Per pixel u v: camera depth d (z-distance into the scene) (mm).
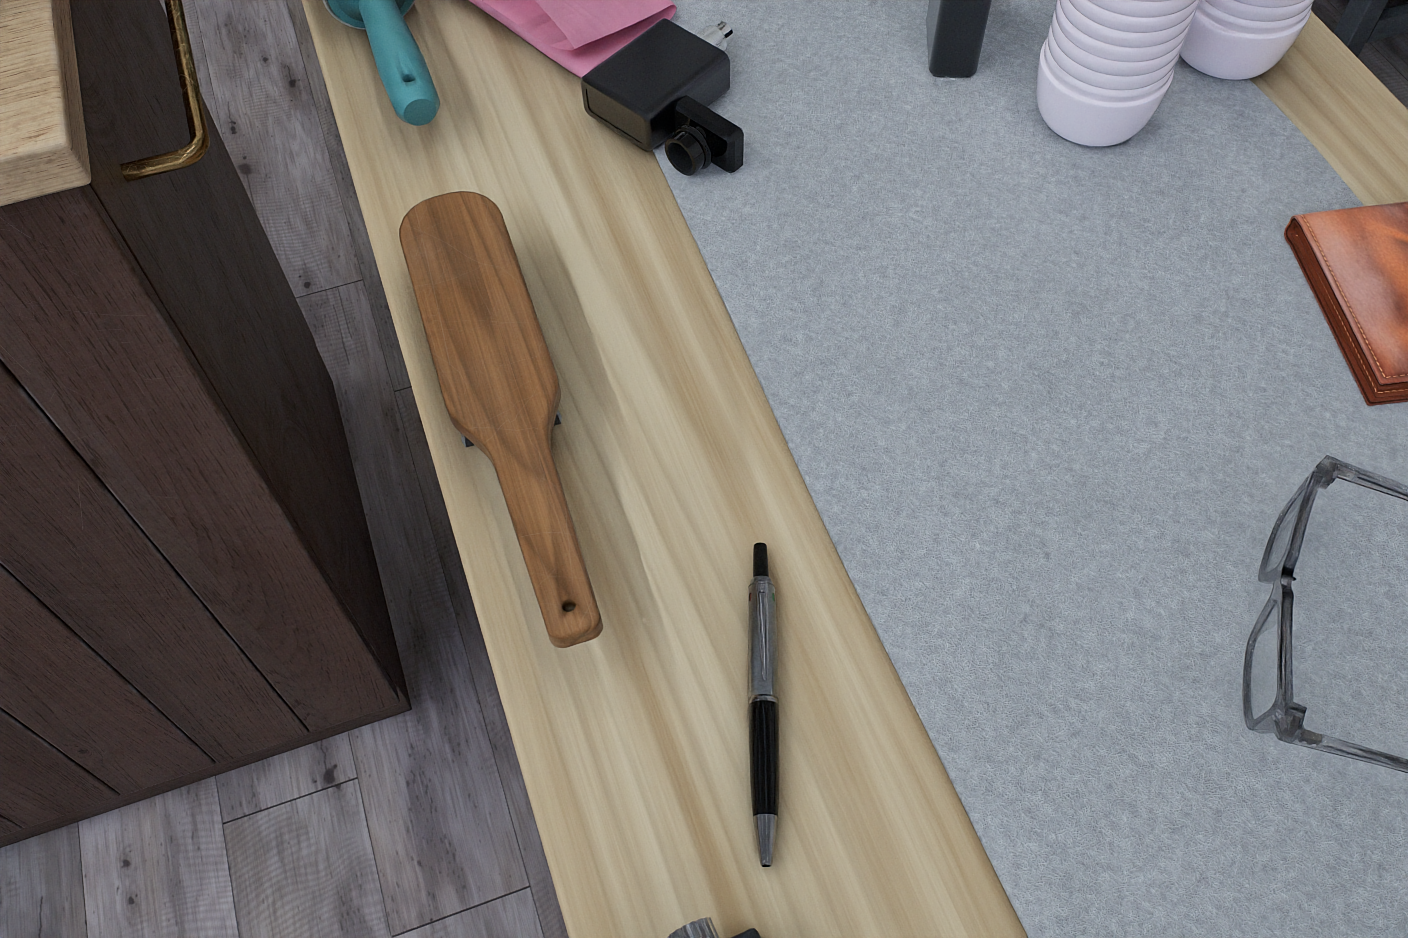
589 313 625
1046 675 513
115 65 862
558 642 488
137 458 863
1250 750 494
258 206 1836
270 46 2031
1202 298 620
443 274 585
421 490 1564
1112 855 473
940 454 572
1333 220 623
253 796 1354
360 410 1632
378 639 1302
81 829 1337
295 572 1049
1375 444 571
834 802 488
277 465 1013
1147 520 551
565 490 568
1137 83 631
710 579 543
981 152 678
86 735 1148
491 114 705
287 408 1168
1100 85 635
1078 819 480
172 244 865
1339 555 540
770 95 706
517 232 656
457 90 716
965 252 639
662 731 505
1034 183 665
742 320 617
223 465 901
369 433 1612
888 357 603
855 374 598
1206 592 532
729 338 615
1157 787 486
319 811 1344
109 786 1253
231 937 1275
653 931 463
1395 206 628
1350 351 596
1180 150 676
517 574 545
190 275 895
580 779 495
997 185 665
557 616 488
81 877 1310
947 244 642
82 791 1235
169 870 1312
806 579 542
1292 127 684
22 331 736
